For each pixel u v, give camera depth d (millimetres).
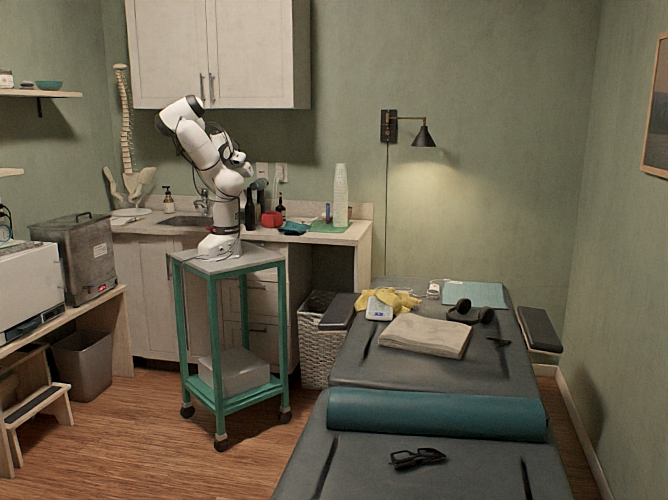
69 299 2473
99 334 2859
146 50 2682
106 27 3042
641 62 1920
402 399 1454
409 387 1682
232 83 2630
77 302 2478
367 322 2193
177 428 2490
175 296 2410
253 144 3032
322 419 1494
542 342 2023
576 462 2251
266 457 2285
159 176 3209
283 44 2522
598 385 2221
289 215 3079
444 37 2674
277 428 2499
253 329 2745
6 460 2095
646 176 1820
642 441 1710
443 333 1996
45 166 2675
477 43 2649
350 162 2939
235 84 2629
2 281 2040
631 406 1830
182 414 2546
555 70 2604
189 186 3183
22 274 2139
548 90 2633
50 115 2686
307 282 3051
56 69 2705
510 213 2825
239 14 2537
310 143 2960
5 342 2072
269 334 2785
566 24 2542
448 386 1679
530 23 2574
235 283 2743
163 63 2680
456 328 2043
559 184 2735
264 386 2456
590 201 2518
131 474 2164
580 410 2470
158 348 2960
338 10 2750
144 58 2695
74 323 2962
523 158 2740
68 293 2465
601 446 2125
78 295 2482
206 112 3043
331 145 2938
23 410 2245
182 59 2654
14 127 2462
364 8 2720
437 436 1414
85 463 2228
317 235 2610
